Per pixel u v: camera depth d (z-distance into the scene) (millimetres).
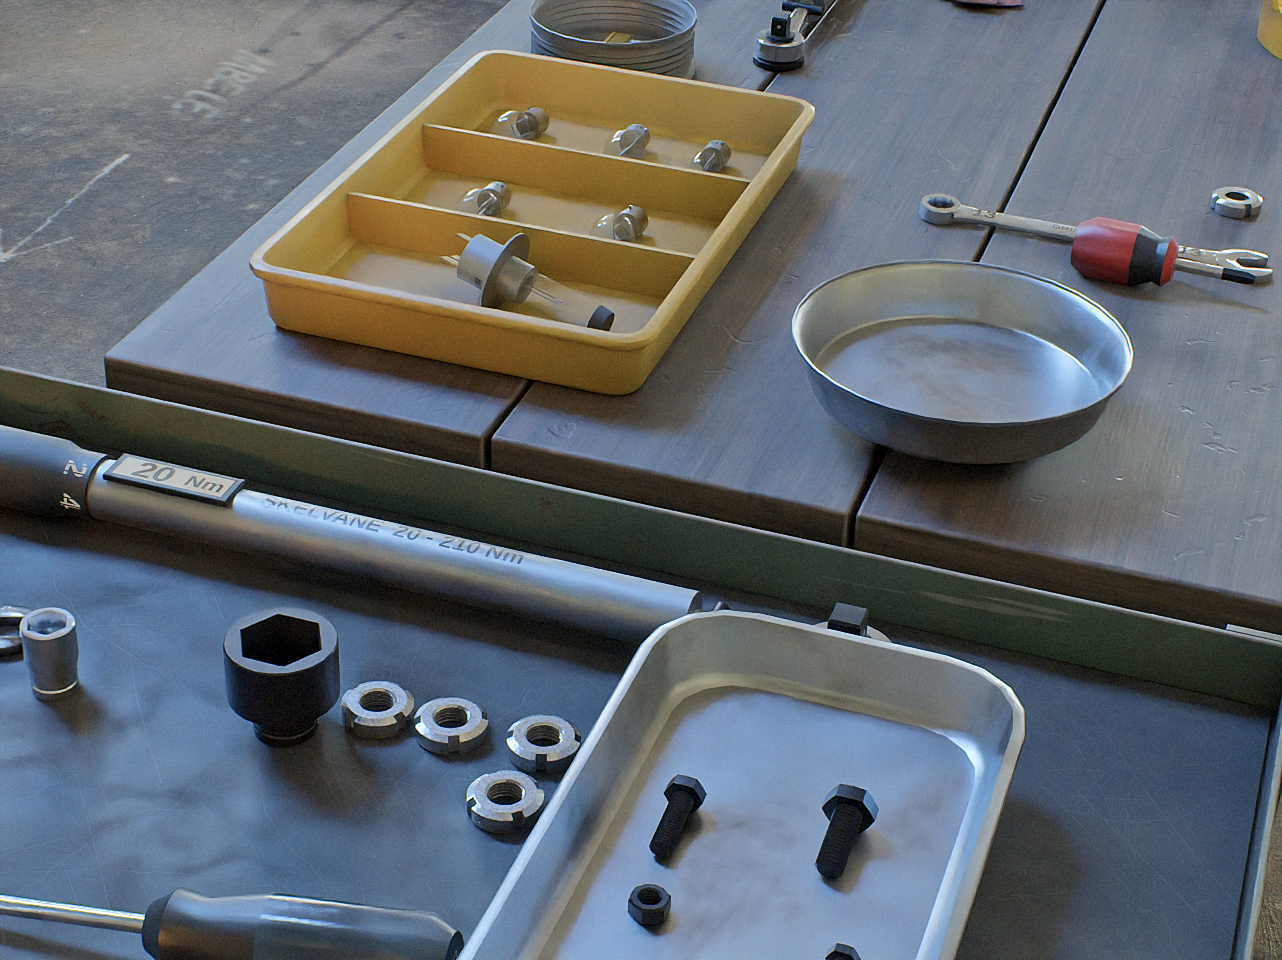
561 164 1177
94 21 3709
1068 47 1402
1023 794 801
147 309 2871
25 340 2791
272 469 954
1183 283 1131
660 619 844
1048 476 970
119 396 962
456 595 870
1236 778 813
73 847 760
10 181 3178
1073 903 754
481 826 774
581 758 747
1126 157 1262
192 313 1067
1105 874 767
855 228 1171
